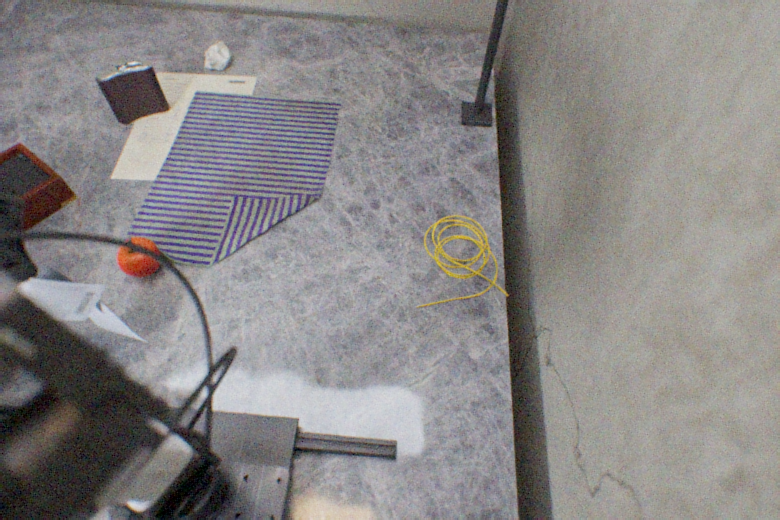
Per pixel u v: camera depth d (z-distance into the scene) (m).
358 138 0.960
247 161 0.917
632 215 0.503
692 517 0.367
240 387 0.689
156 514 0.501
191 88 1.023
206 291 0.769
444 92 1.042
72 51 1.076
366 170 0.916
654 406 0.431
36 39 1.095
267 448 0.621
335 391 0.690
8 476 0.225
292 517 0.604
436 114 1.004
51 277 0.608
